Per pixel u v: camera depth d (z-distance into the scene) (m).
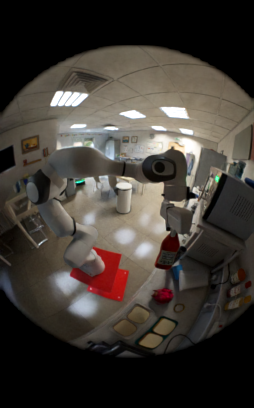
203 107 0.727
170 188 0.297
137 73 0.359
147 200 2.952
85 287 0.847
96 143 5.266
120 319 0.218
